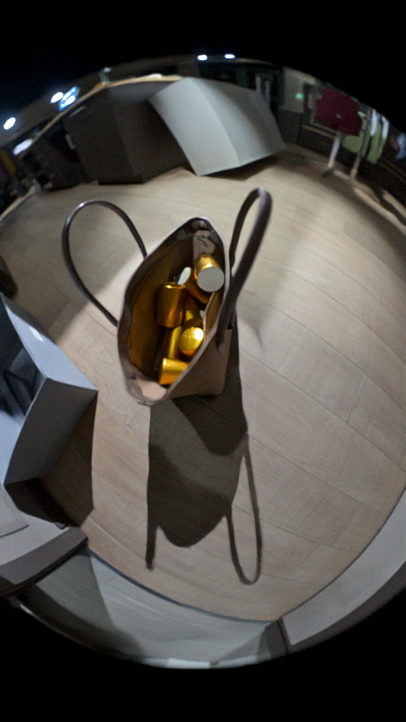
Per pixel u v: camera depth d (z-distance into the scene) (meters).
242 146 0.609
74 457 0.480
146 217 0.758
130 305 0.365
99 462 0.472
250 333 0.540
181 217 0.728
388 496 0.324
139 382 0.347
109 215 0.816
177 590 0.314
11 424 0.483
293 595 0.244
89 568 0.341
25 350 0.606
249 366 0.514
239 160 0.658
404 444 0.371
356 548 0.276
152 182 0.910
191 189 0.819
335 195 0.787
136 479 0.453
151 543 0.388
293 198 0.750
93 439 0.493
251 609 0.242
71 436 0.499
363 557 0.221
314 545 0.330
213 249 0.442
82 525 0.408
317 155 1.250
